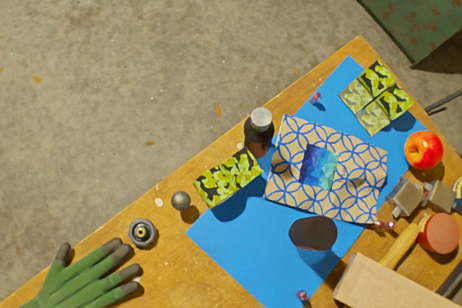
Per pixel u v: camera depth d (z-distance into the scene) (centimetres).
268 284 58.6
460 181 64.3
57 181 141.3
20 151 142.2
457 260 63.3
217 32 164.0
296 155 63.9
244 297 58.0
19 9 156.7
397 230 63.3
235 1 168.9
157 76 156.1
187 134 151.7
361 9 176.3
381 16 164.4
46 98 148.5
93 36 157.3
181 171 61.7
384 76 63.6
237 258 59.1
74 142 145.7
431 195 62.6
